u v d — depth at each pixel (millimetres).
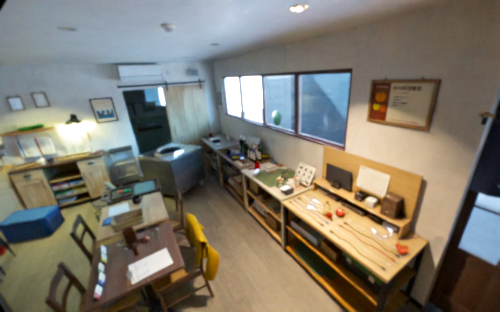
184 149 4057
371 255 1620
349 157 2180
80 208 3813
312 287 2190
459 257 1689
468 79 1308
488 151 1256
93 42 1947
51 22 1277
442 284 1838
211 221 3307
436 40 1396
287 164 3253
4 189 3321
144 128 5813
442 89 1430
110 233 2062
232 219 3333
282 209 2462
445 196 1561
